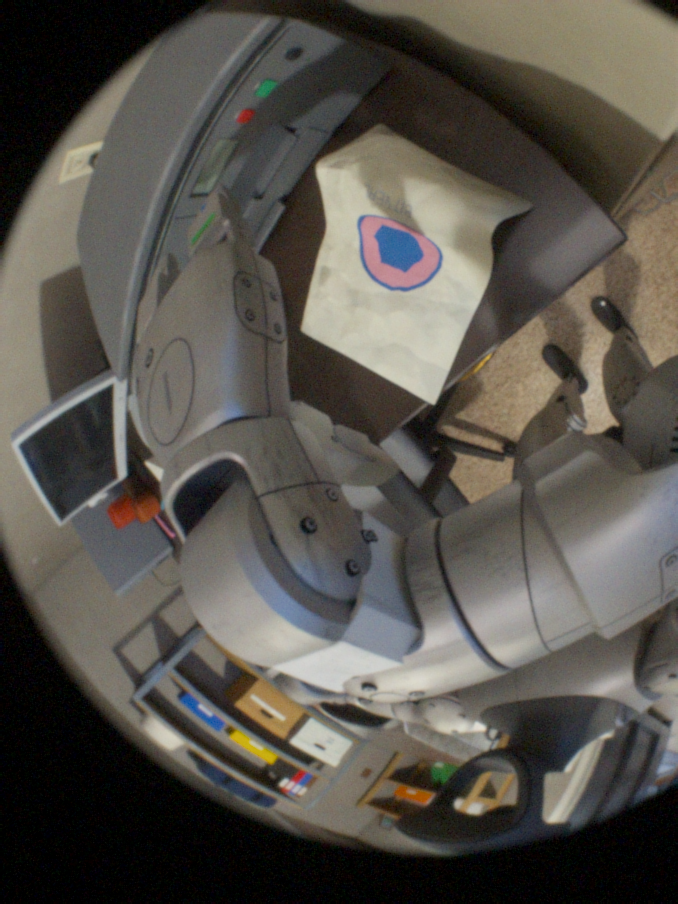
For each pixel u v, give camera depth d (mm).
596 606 74
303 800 1010
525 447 703
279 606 69
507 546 89
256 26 101
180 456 86
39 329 405
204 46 115
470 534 98
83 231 287
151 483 876
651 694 167
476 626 83
